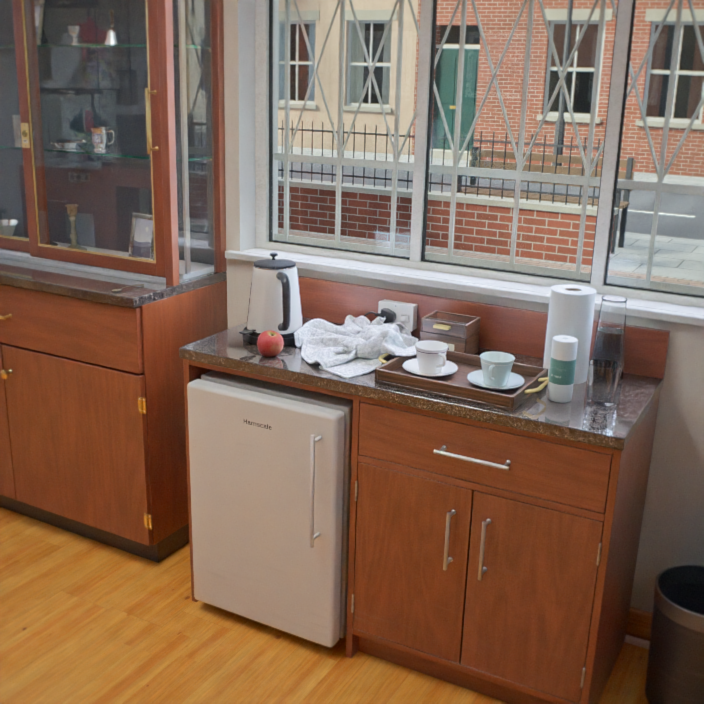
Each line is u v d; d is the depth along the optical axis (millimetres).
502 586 2117
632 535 2271
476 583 2150
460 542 2142
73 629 2485
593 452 1923
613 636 2279
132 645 2425
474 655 2205
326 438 2204
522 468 2014
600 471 1926
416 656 2343
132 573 2779
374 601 2313
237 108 2713
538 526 2031
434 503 2150
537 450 1986
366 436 2196
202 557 2516
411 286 2581
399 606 2279
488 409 2014
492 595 2136
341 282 2658
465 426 2058
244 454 2345
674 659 2132
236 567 2462
